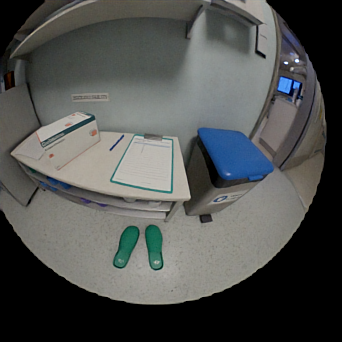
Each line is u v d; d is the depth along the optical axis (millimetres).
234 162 319
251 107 514
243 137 475
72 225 429
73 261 223
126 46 392
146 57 422
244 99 494
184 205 660
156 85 494
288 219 291
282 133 941
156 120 598
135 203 446
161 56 418
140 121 605
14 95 314
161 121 600
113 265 267
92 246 357
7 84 239
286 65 2207
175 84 487
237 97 493
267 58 333
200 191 445
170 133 642
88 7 168
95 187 307
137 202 451
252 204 587
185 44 380
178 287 178
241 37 313
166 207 438
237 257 269
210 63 417
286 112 856
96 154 441
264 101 479
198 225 527
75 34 329
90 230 441
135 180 349
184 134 642
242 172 285
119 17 288
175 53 407
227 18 271
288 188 585
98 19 272
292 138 712
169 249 405
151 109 563
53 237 298
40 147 408
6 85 233
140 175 370
